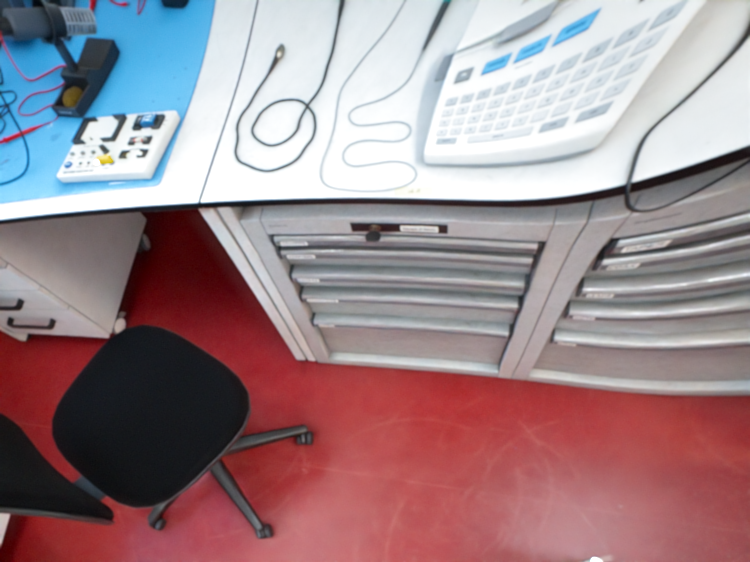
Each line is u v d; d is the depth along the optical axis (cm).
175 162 90.4
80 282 167.8
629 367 121.7
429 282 100.8
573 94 63.3
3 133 111.8
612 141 64.7
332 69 82.9
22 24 89.9
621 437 131.1
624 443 130.5
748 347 107.3
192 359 118.0
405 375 156.6
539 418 140.3
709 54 64.2
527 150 65.0
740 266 82.7
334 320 131.6
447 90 68.6
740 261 82.9
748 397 125.2
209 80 92.7
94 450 122.1
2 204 105.2
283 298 124.5
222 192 85.0
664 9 62.1
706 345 101.7
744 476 122.0
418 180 72.9
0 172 108.4
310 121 82.2
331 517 155.2
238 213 94.2
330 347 157.0
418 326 123.7
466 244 84.5
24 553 192.2
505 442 142.4
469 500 142.7
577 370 131.4
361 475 154.8
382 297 113.0
